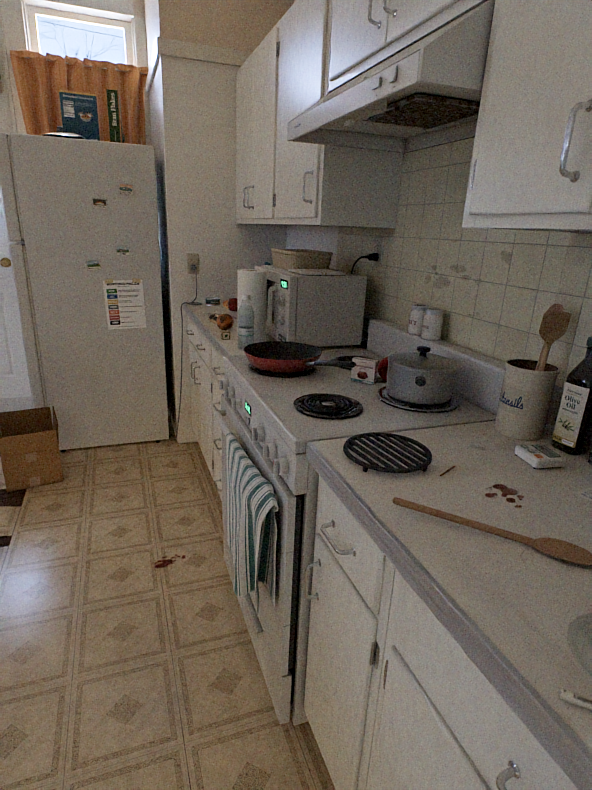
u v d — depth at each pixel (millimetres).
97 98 3000
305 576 1093
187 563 2036
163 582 1923
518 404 1090
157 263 2775
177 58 2442
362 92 1082
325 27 1514
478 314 1409
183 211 2685
